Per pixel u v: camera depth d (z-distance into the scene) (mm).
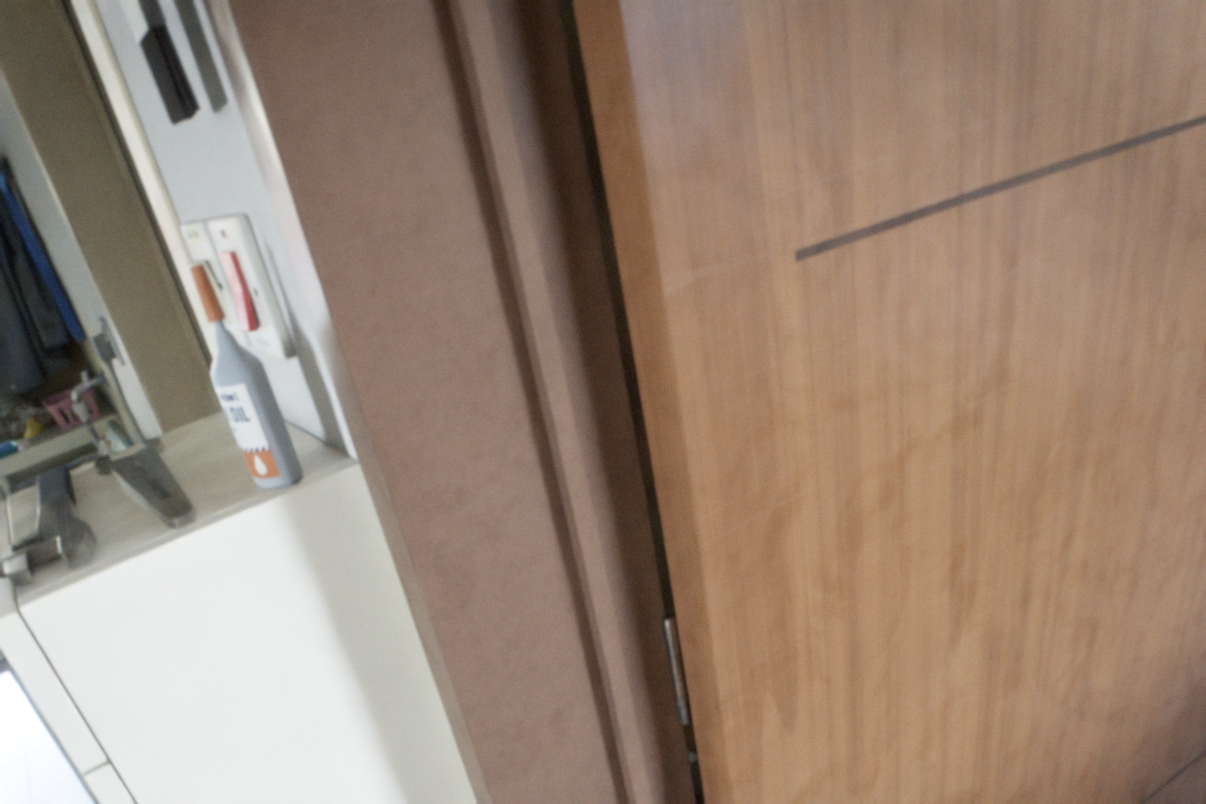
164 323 1536
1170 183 651
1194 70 612
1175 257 693
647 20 415
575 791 685
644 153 445
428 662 622
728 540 588
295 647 596
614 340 533
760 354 536
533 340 500
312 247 435
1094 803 1057
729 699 655
